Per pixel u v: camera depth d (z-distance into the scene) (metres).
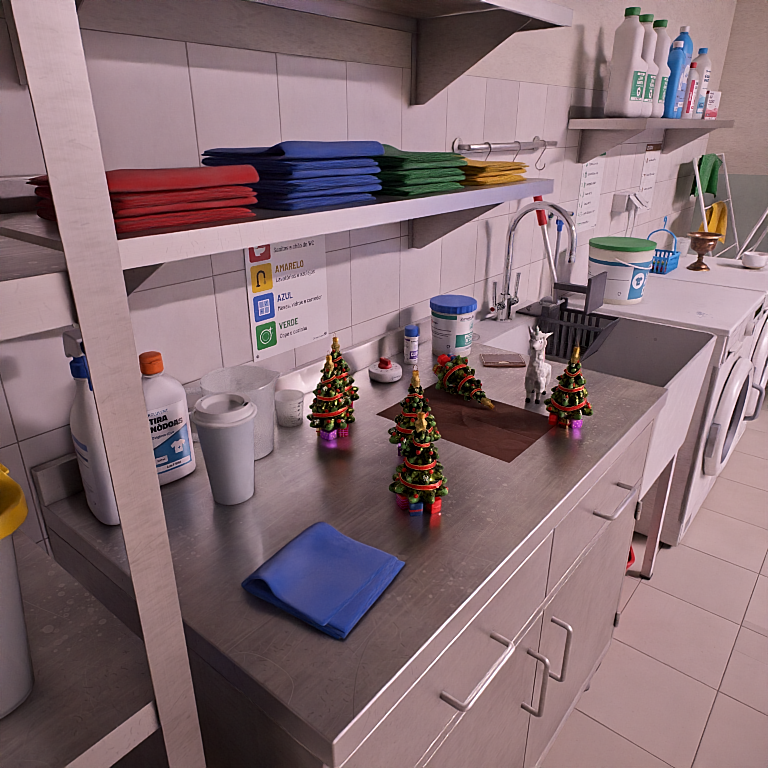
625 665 1.731
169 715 0.543
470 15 1.217
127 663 0.566
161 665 0.520
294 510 0.893
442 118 1.454
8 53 0.748
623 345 1.896
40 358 0.866
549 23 1.240
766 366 2.759
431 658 0.681
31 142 0.790
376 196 0.995
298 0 1.049
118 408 0.428
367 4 1.147
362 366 1.414
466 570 0.772
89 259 0.386
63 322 0.389
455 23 1.242
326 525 0.825
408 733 0.720
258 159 0.837
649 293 2.264
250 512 0.888
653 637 1.827
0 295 0.357
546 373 1.235
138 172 0.646
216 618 0.697
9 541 0.733
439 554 0.801
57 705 0.526
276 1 1.016
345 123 1.212
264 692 0.615
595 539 1.196
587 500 1.080
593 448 1.066
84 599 0.643
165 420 0.919
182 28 0.907
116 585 0.806
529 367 1.205
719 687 1.668
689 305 2.110
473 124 1.562
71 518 0.875
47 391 0.885
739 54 3.174
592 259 2.123
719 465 2.139
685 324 1.929
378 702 0.606
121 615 0.829
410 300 1.539
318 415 1.074
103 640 0.592
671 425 1.561
